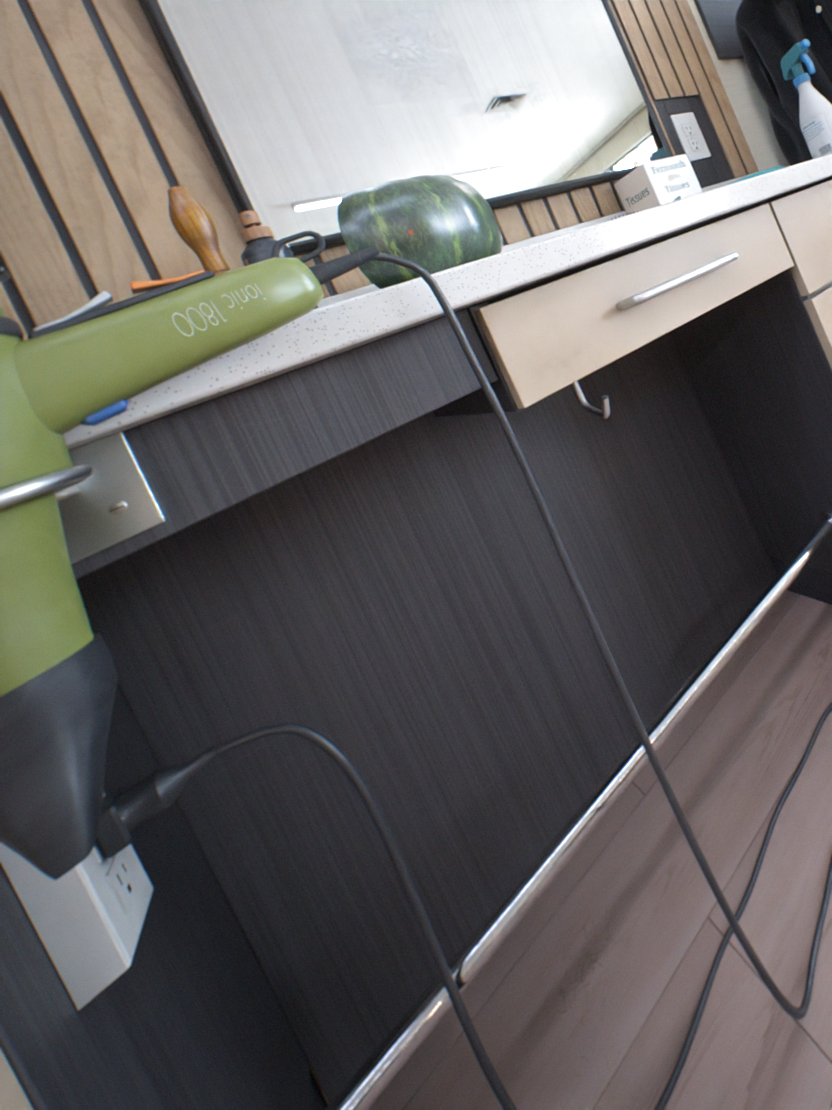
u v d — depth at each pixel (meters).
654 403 0.988
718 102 1.303
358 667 0.638
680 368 1.045
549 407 0.860
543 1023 0.565
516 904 0.495
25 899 0.311
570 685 0.782
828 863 0.599
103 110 0.607
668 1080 0.488
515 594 0.764
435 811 0.651
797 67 1.071
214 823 0.539
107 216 0.588
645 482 0.938
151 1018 0.366
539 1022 0.567
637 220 0.579
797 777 0.702
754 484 1.016
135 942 0.341
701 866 0.425
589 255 0.530
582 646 0.806
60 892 0.319
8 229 0.542
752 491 1.029
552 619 0.788
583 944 0.620
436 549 0.716
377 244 0.459
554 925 0.651
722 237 0.678
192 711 0.548
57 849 0.212
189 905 0.468
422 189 0.492
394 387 0.427
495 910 0.493
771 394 0.894
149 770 0.505
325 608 0.631
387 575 0.676
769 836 0.646
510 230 0.883
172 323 0.288
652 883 0.652
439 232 0.484
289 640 0.605
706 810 0.711
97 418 0.268
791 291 0.785
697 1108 0.465
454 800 0.666
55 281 0.553
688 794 0.743
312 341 0.372
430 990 0.451
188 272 0.620
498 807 0.693
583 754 0.772
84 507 0.309
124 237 0.593
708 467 1.032
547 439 0.846
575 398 0.892
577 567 0.829
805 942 0.542
